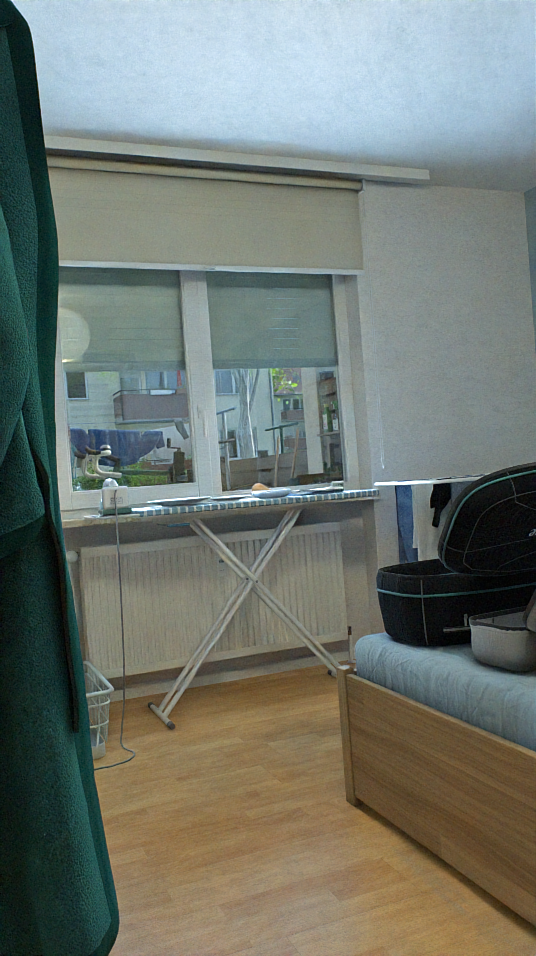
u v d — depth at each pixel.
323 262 3.929
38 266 0.889
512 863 1.655
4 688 0.820
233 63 2.828
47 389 0.885
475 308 4.299
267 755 2.784
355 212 4.006
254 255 3.791
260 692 3.603
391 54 2.849
